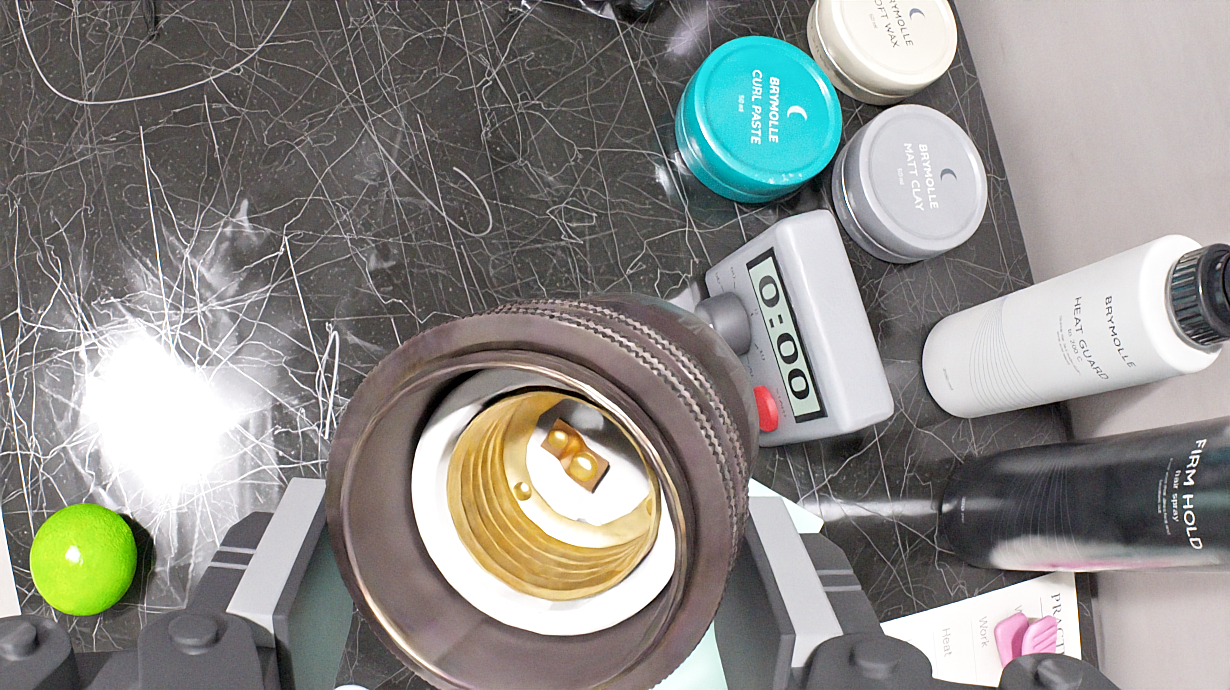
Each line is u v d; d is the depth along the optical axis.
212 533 0.359
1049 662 0.093
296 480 0.132
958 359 0.404
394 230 0.395
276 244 0.384
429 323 0.392
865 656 0.096
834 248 0.343
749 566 0.122
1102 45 0.398
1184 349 0.294
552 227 0.409
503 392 0.139
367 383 0.119
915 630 0.412
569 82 0.421
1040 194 0.462
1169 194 0.376
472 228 0.402
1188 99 0.354
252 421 0.370
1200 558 0.276
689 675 0.323
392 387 0.118
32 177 0.365
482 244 0.401
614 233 0.414
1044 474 0.358
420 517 0.131
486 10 0.419
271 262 0.382
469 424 0.136
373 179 0.396
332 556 0.127
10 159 0.364
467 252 0.400
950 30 0.433
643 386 0.112
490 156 0.408
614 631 0.128
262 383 0.374
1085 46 0.409
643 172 0.421
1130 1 0.374
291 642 0.103
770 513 0.131
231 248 0.379
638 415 0.110
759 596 0.116
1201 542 0.271
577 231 0.411
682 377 0.122
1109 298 0.311
